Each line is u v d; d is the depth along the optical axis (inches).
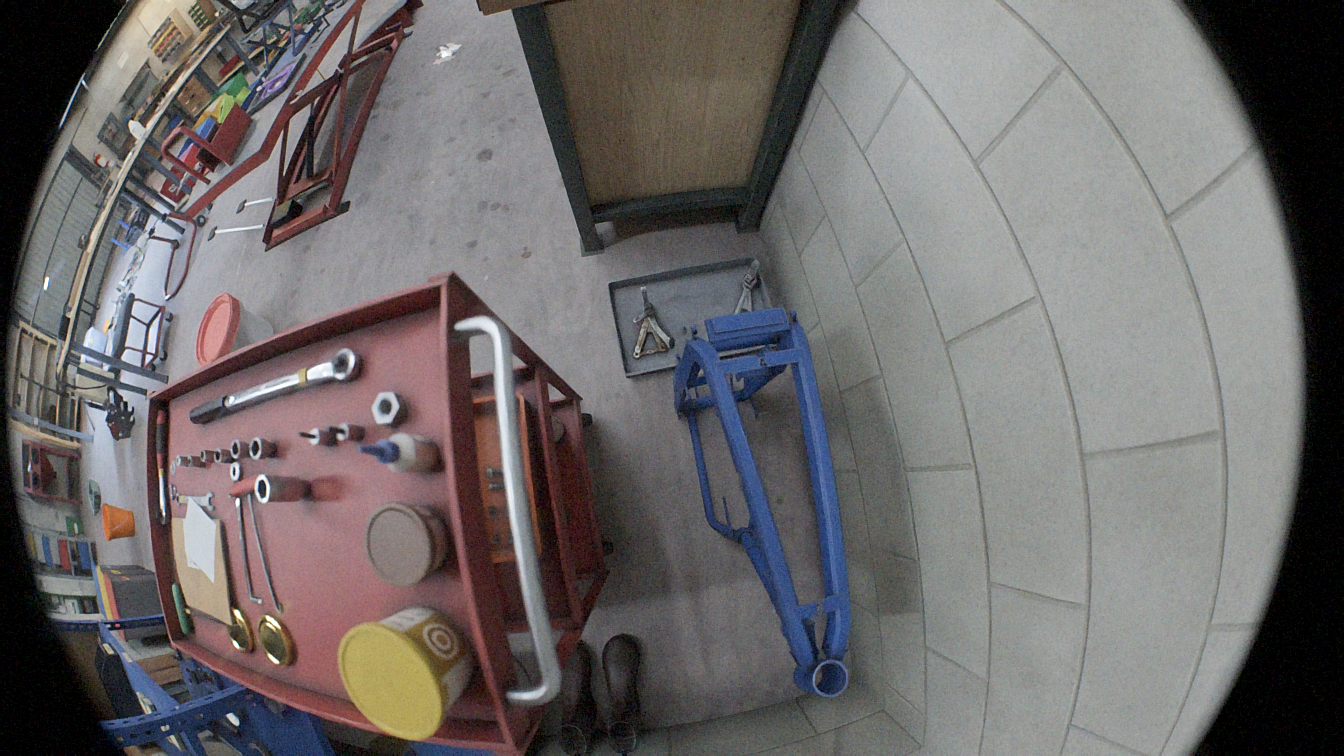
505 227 48.98
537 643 10.42
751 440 42.60
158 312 44.04
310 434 11.66
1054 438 12.60
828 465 20.37
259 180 55.37
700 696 36.02
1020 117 10.29
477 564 11.16
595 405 43.53
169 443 12.61
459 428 12.09
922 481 24.08
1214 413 3.74
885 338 26.70
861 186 25.03
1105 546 9.00
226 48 61.66
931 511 23.12
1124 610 6.97
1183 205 3.82
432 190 51.01
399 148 53.78
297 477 11.94
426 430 13.04
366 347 13.79
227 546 11.55
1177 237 4.58
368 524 10.64
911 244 21.40
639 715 35.46
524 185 50.62
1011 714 12.27
